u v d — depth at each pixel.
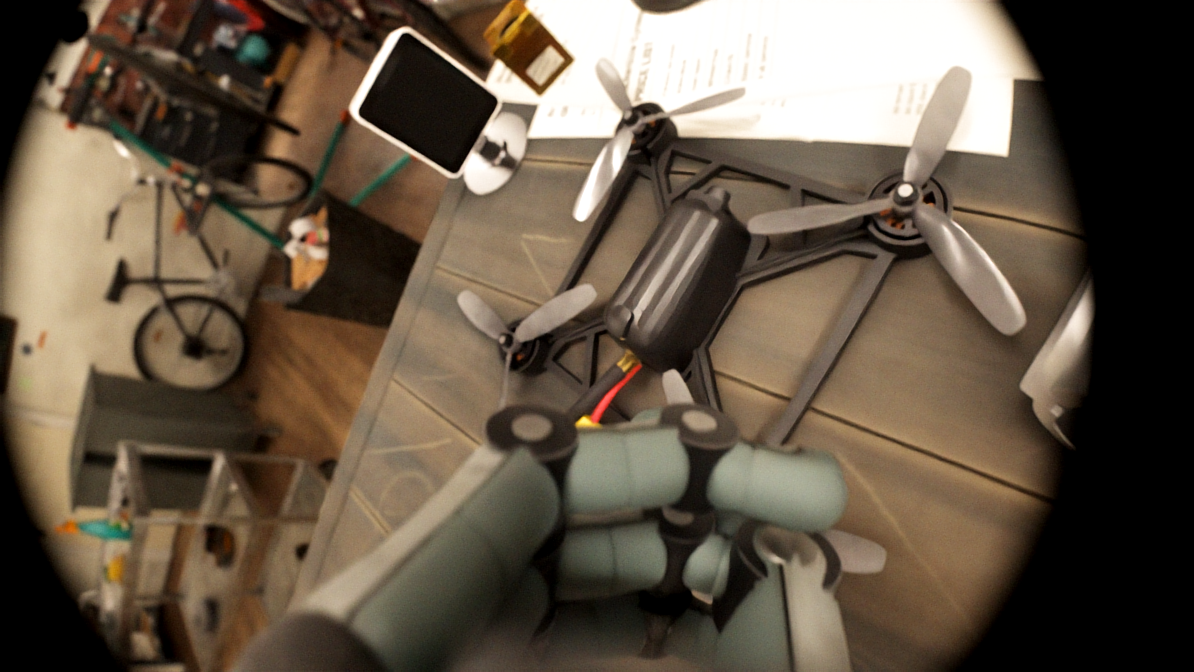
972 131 0.186
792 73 0.247
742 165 0.247
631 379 0.264
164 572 3.149
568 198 0.329
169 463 2.132
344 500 0.408
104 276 2.537
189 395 2.329
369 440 0.404
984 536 0.152
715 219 0.214
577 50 0.362
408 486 0.358
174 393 2.257
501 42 0.328
